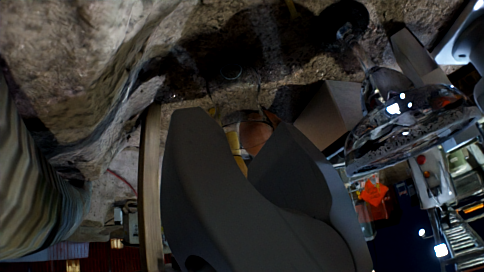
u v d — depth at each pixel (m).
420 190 1.429
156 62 0.149
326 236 0.066
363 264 0.061
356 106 0.236
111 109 0.101
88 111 0.064
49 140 0.065
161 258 0.162
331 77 0.247
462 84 1.126
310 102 0.294
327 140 0.256
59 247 3.448
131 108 0.190
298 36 0.178
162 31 0.115
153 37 0.108
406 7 0.137
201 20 0.139
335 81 0.251
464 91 1.110
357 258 0.063
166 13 0.074
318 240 0.063
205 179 0.064
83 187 0.220
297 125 0.345
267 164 0.138
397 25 0.162
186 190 0.059
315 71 0.233
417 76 0.156
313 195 0.096
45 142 0.064
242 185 0.068
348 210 0.082
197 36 0.159
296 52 0.199
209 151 0.076
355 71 0.238
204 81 0.222
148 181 0.192
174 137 0.079
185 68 0.198
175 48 0.156
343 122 0.220
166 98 0.238
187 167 0.066
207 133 0.086
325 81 0.248
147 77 0.161
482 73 0.139
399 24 0.160
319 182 0.095
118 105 0.113
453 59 0.194
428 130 0.067
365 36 0.177
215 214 0.056
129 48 0.068
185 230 0.067
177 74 0.203
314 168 0.101
